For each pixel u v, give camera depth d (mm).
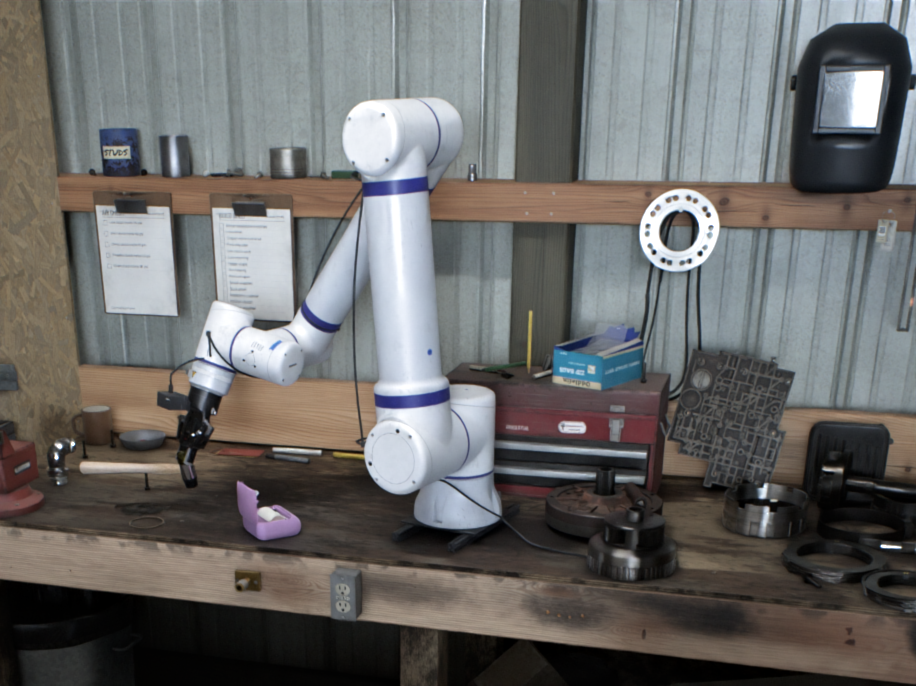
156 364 3754
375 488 3238
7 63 3372
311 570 2843
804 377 3225
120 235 3467
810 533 2895
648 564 2628
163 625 4130
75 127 3536
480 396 2786
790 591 2581
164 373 3606
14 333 3698
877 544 2773
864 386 3191
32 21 3306
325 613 2878
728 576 2659
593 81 3092
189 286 3623
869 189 2784
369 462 2714
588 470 3089
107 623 3427
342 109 3299
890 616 2497
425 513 2888
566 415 3049
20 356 3724
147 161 3509
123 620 3479
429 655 2886
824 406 3239
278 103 3339
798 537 2872
